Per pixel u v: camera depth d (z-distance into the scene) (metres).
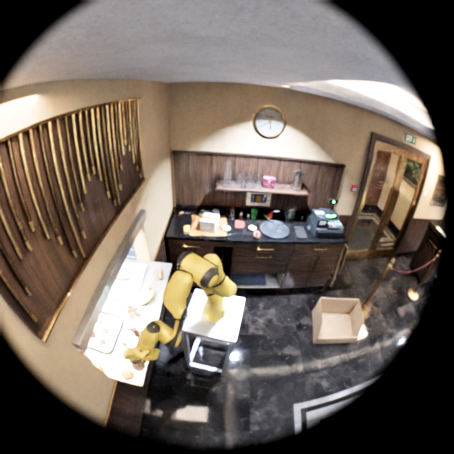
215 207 2.685
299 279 2.532
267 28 0.229
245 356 1.910
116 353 1.061
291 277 2.516
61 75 0.451
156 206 2.008
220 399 1.469
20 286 0.413
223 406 1.396
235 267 2.465
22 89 0.367
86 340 0.698
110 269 1.043
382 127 1.967
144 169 1.610
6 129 0.351
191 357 1.793
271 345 2.005
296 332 2.116
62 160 0.622
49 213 0.567
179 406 1.385
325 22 0.150
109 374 0.916
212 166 2.439
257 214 2.681
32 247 0.490
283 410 1.276
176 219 2.562
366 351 1.632
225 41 0.339
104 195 0.985
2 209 0.365
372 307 2.193
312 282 2.559
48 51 0.203
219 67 0.782
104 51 0.328
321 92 1.415
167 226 2.440
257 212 2.544
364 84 1.211
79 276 0.731
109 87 0.902
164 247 2.322
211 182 2.537
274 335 2.118
